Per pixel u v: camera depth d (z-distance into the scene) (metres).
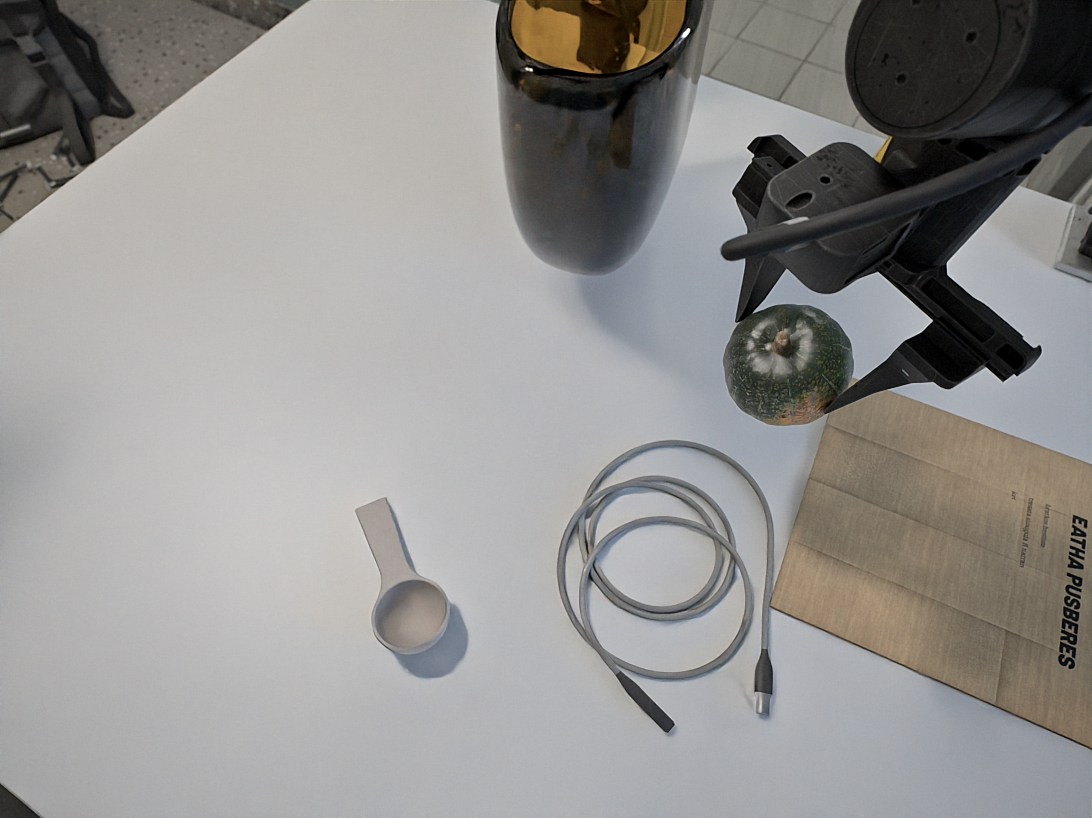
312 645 0.471
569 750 0.440
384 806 0.424
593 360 0.588
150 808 0.423
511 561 0.501
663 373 0.582
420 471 0.536
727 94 0.764
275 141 0.720
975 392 0.575
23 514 0.515
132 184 0.687
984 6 0.218
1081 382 0.581
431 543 0.507
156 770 0.433
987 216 0.310
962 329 0.329
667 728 0.441
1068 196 1.365
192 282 0.626
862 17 0.248
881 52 0.246
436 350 0.592
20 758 0.435
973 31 0.222
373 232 0.658
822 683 0.461
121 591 0.488
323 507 0.520
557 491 0.528
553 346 0.595
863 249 0.262
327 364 0.584
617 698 0.456
